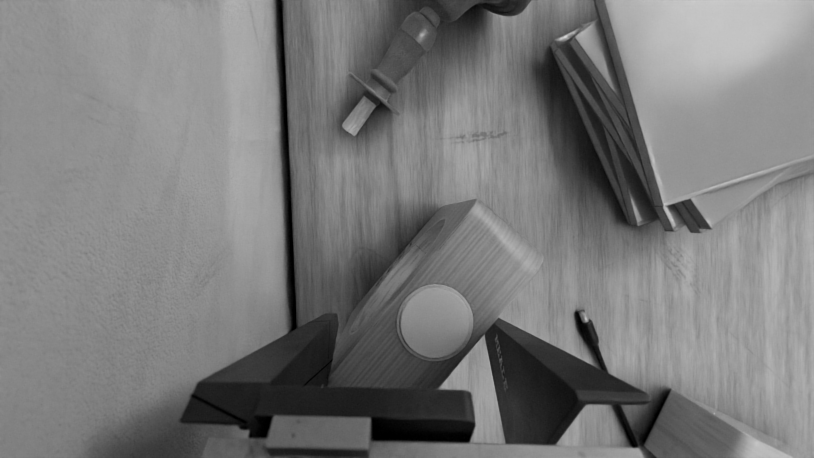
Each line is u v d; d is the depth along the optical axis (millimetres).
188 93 170
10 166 90
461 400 84
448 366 166
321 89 296
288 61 295
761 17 240
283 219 310
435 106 299
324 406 83
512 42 300
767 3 240
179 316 156
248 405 87
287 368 105
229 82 214
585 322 300
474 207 166
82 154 110
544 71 301
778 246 310
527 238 304
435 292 164
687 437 275
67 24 107
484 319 166
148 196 139
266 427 85
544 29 300
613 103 256
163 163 149
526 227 304
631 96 239
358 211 300
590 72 256
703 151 241
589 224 305
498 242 166
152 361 138
